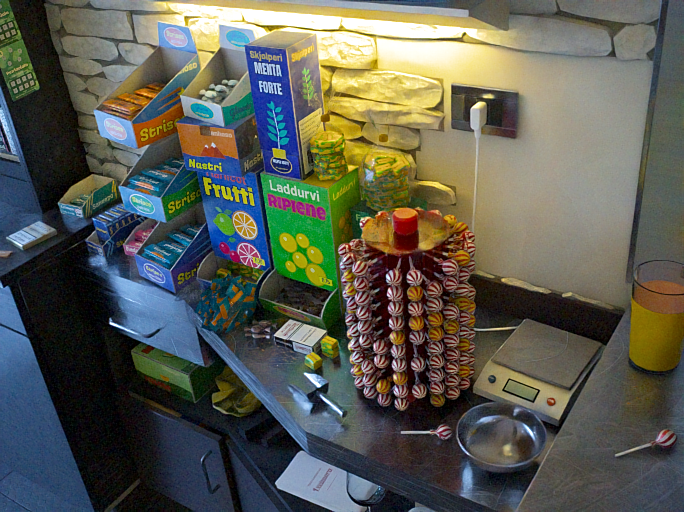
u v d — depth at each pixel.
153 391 2.010
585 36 1.137
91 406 2.004
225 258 1.638
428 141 1.399
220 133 1.416
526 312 1.448
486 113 1.295
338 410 1.266
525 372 1.273
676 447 0.998
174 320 1.686
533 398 1.242
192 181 1.585
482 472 1.158
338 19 1.364
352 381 1.357
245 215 1.534
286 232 1.493
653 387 1.094
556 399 1.231
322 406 1.310
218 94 1.460
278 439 1.811
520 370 1.278
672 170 1.174
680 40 1.078
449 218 1.247
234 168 1.444
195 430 1.880
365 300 1.181
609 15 1.112
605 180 1.247
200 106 1.429
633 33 1.101
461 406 1.281
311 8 1.202
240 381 1.975
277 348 1.454
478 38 1.235
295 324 1.475
